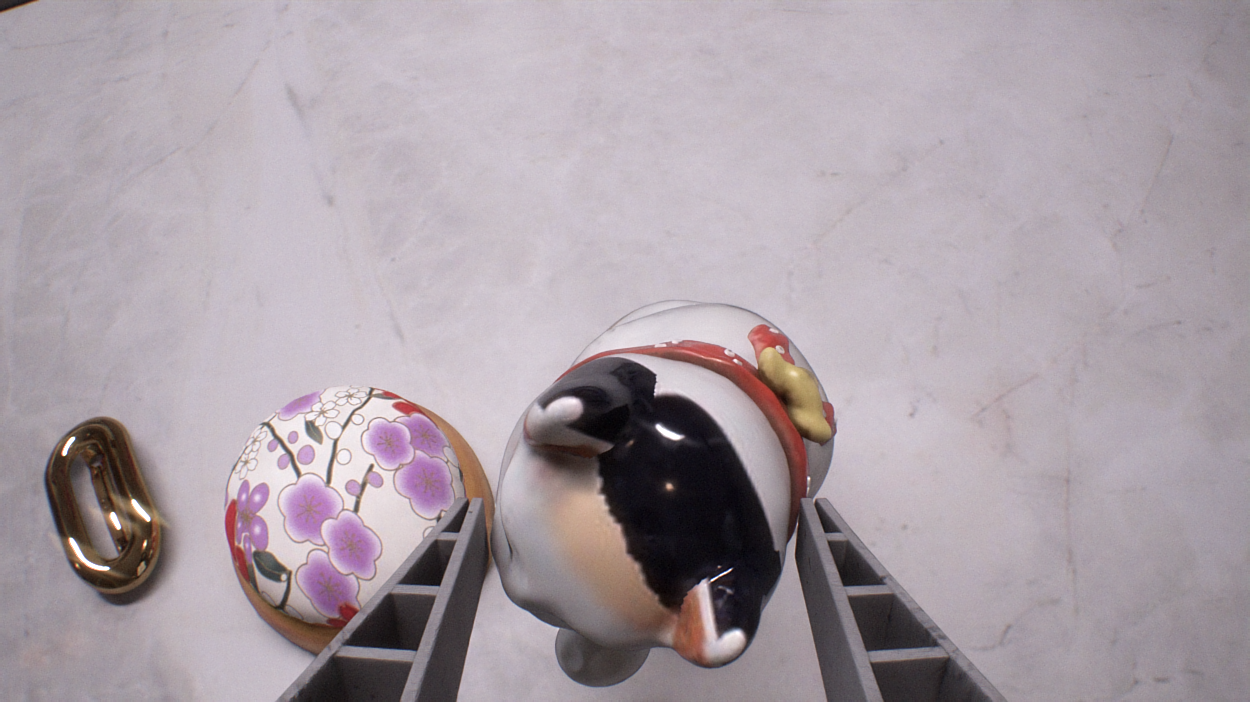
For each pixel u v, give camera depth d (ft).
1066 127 1.228
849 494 0.942
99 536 0.911
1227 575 0.870
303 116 1.247
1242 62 1.341
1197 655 0.825
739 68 1.280
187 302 1.079
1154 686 0.812
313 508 0.776
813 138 1.206
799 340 1.041
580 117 1.229
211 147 1.222
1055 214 1.140
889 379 1.013
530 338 1.045
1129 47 1.339
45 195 1.191
